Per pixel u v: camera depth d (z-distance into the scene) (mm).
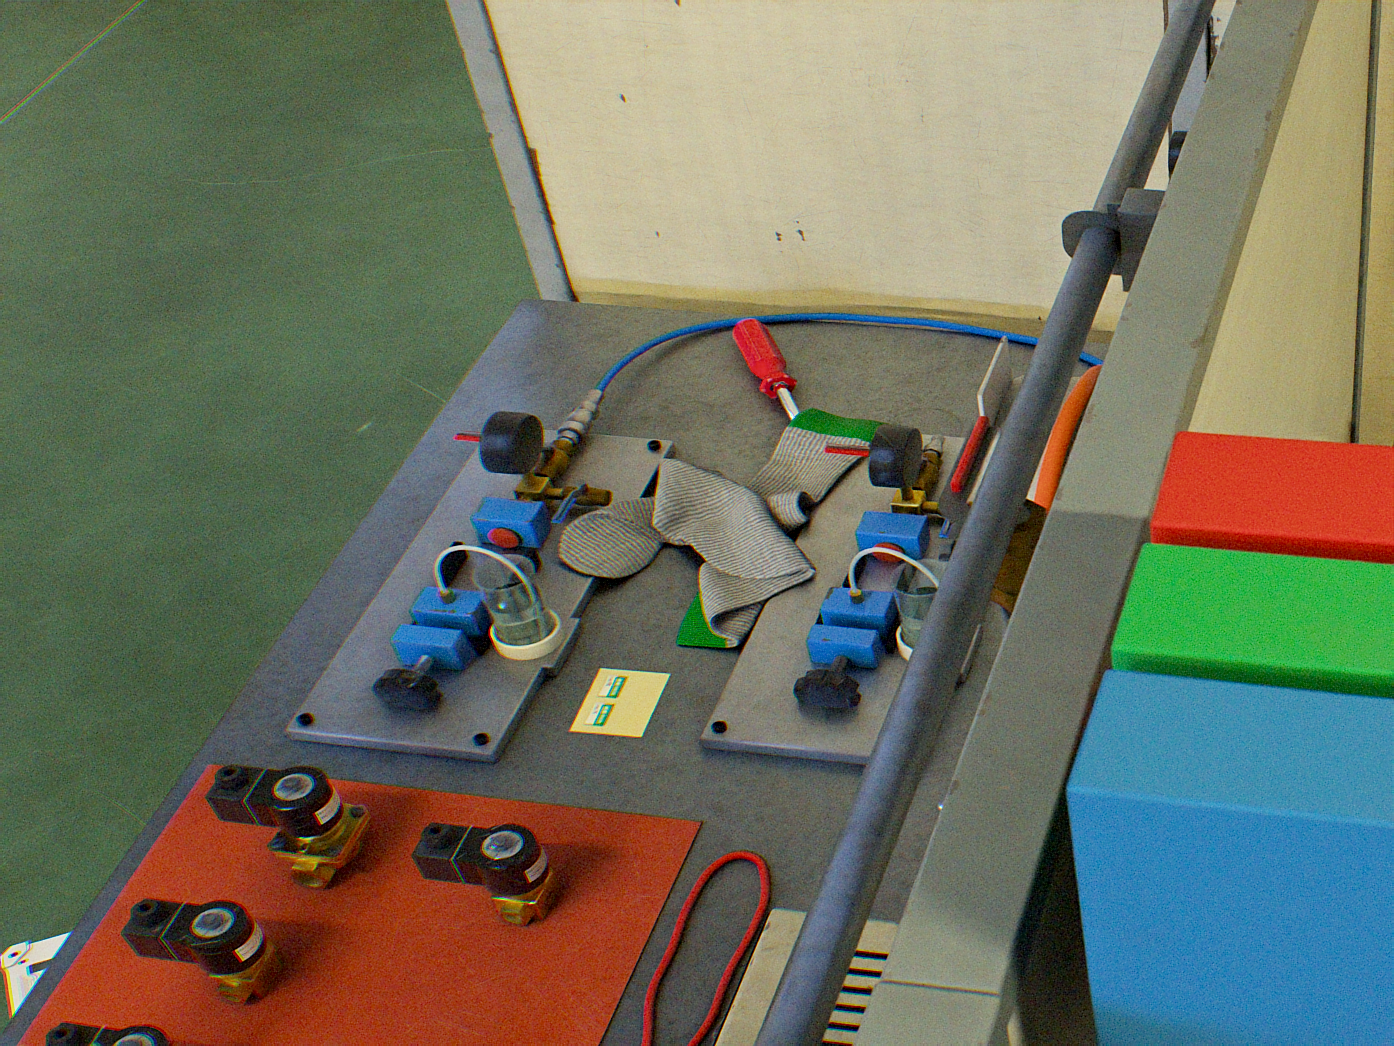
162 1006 1450
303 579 2862
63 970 1475
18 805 2549
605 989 1465
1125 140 1168
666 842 1567
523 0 1902
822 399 1976
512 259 3447
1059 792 764
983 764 774
